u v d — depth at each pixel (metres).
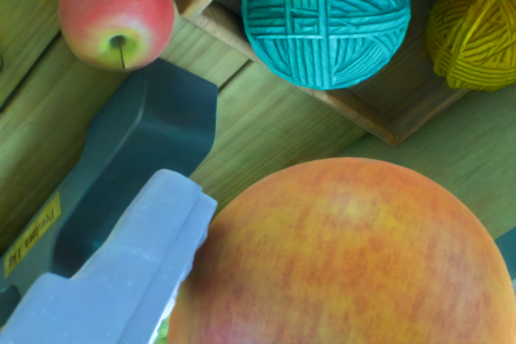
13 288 0.419
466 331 0.073
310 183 0.089
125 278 0.063
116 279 0.062
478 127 0.441
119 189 0.368
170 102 0.353
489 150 0.429
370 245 0.077
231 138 0.443
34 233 0.398
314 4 0.258
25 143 0.379
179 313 0.088
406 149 0.482
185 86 0.366
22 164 0.395
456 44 0.336
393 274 0.074
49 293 0.055
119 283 0.062
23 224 0.451
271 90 0.412
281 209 0.085
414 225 0.080
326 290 0.074
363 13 0.260
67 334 0.052
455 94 0.418
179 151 0.364
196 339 0.080
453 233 0.082
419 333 0.071
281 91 0.416
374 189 0.086
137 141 0.343
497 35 0.323
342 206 0.083
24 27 0.306
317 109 0.446
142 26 0.265
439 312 0.073
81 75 0.348
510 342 0.080
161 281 0.067
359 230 0.079
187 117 0.361
